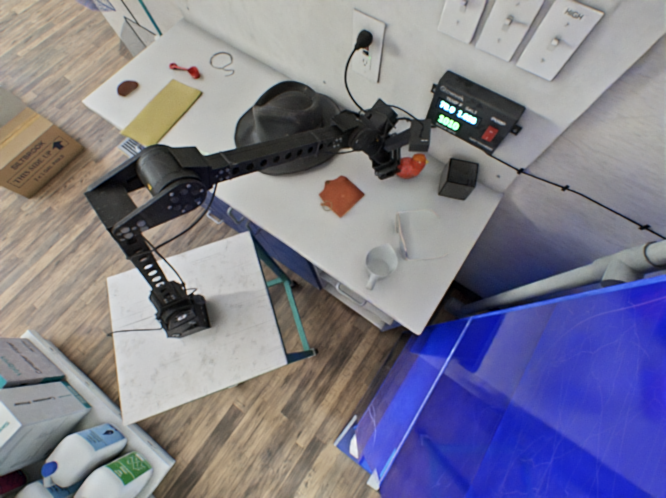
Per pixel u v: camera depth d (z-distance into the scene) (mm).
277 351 803
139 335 819
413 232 813
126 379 784
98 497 1064
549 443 286
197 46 1041
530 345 416
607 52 461
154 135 916
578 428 268
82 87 2158
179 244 1768
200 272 874
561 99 553
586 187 686
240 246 898
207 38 1053
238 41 996
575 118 566
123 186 414
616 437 232
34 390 1243
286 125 808
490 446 363
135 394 773
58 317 1639
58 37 2321
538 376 361
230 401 1499
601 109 542
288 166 867
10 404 1116
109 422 1359
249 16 868
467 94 615
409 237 808
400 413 762
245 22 900
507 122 610
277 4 771
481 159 784
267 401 1497
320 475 1396
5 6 2439
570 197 734
